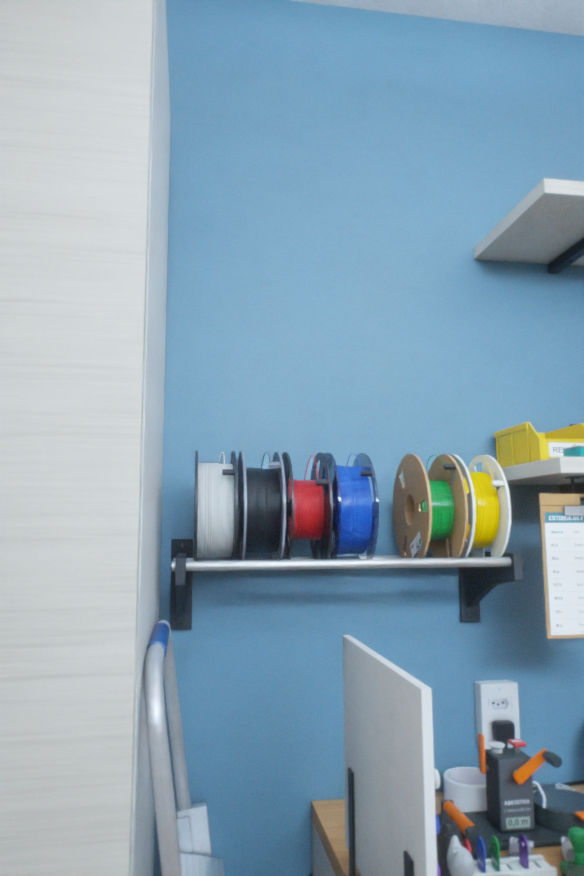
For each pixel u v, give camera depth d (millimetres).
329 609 1272
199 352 1299
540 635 1331
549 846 1037
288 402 1314
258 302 1332
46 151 743
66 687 672
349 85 1429
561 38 1532
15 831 648
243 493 1098
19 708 663
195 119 1363
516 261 1430
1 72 748
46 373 711
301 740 1231
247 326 1322
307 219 1373
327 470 1090
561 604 1090
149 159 773
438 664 1291
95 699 675
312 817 1203
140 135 763
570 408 1409
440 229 1418
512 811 1070
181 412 1278
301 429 1311
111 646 684
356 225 1388
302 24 1431
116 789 667
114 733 674
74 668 676
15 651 669
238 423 1292
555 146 1490
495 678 1305
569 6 1455
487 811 1110
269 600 1256
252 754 1214
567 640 1339
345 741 995
